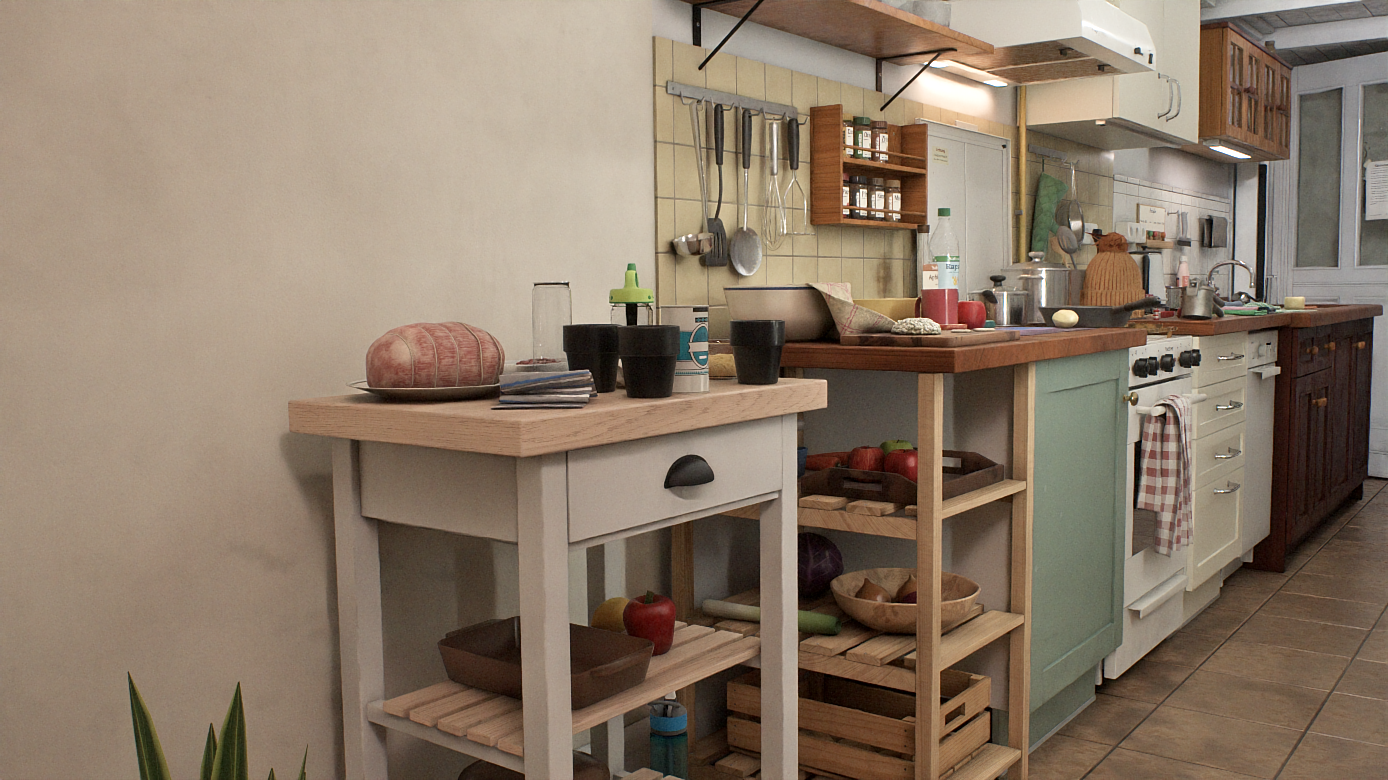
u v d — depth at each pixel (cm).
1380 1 468.9
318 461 175.6
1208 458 348.1
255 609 168.3
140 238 152.6
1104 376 269.5
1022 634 238.3
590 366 167.7
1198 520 339.4
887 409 257.3
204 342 160.4
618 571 211.0
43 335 143.5
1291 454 414.3
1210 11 502.5
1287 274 652.5
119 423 151.5
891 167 291.0
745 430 175.2
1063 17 287.1
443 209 192.3
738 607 235.7
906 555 257.1
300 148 170.8
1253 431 391.8
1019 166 369.9
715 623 239.6
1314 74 631.6
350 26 176.5
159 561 156.6
